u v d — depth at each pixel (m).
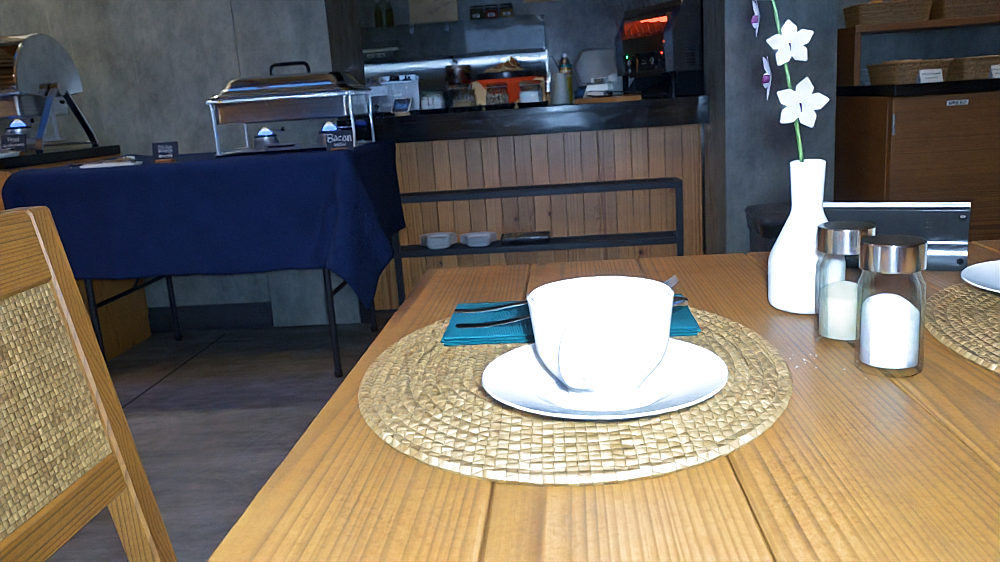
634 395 0.485
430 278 0.910
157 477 2.191
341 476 0.434
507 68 3.599
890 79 2.831
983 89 2.691
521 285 0.846
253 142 3.168
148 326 3.629
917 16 3.077
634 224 3.615
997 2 3.043
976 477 0.387
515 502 0.393
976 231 2.816
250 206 2.709
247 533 0.381
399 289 3.574
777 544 0.343
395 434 0.469
